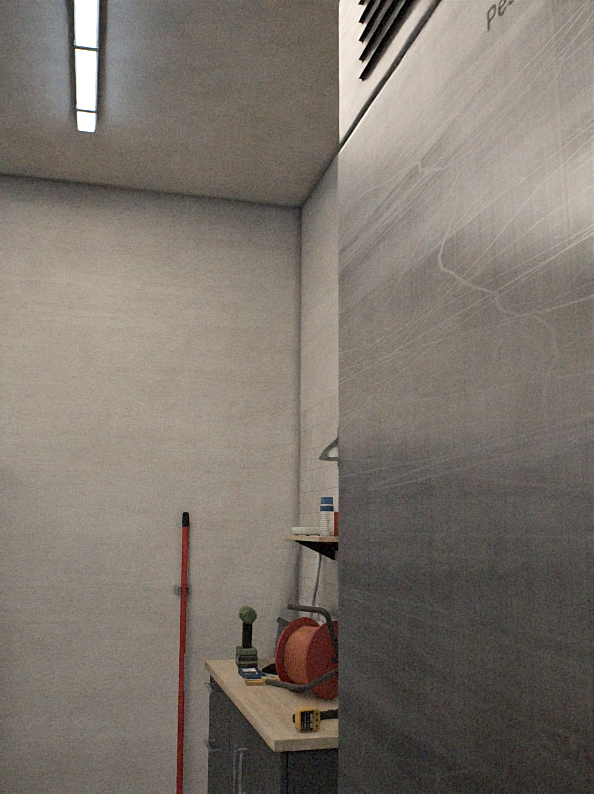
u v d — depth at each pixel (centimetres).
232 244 393.7
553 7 39.7
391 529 57.9
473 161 47.9
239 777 218.7
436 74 54.1
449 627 47.8
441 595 49.1
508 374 42.6
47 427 355.6
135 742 342.5
